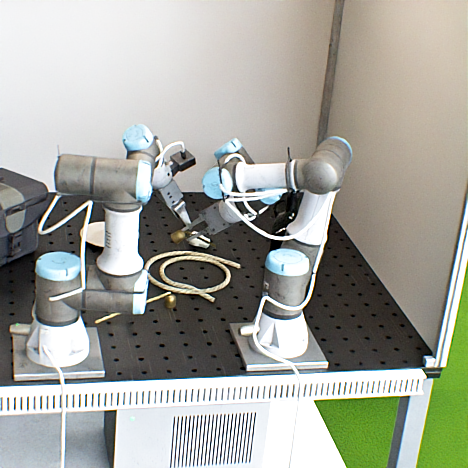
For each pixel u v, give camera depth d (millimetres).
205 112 2876
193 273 2503
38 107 2767
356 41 2712
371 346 2260
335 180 2030
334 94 2890
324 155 2052
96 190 1906
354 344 2261
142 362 2116
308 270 2158
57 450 2747
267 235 2090
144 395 2040
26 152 2814
